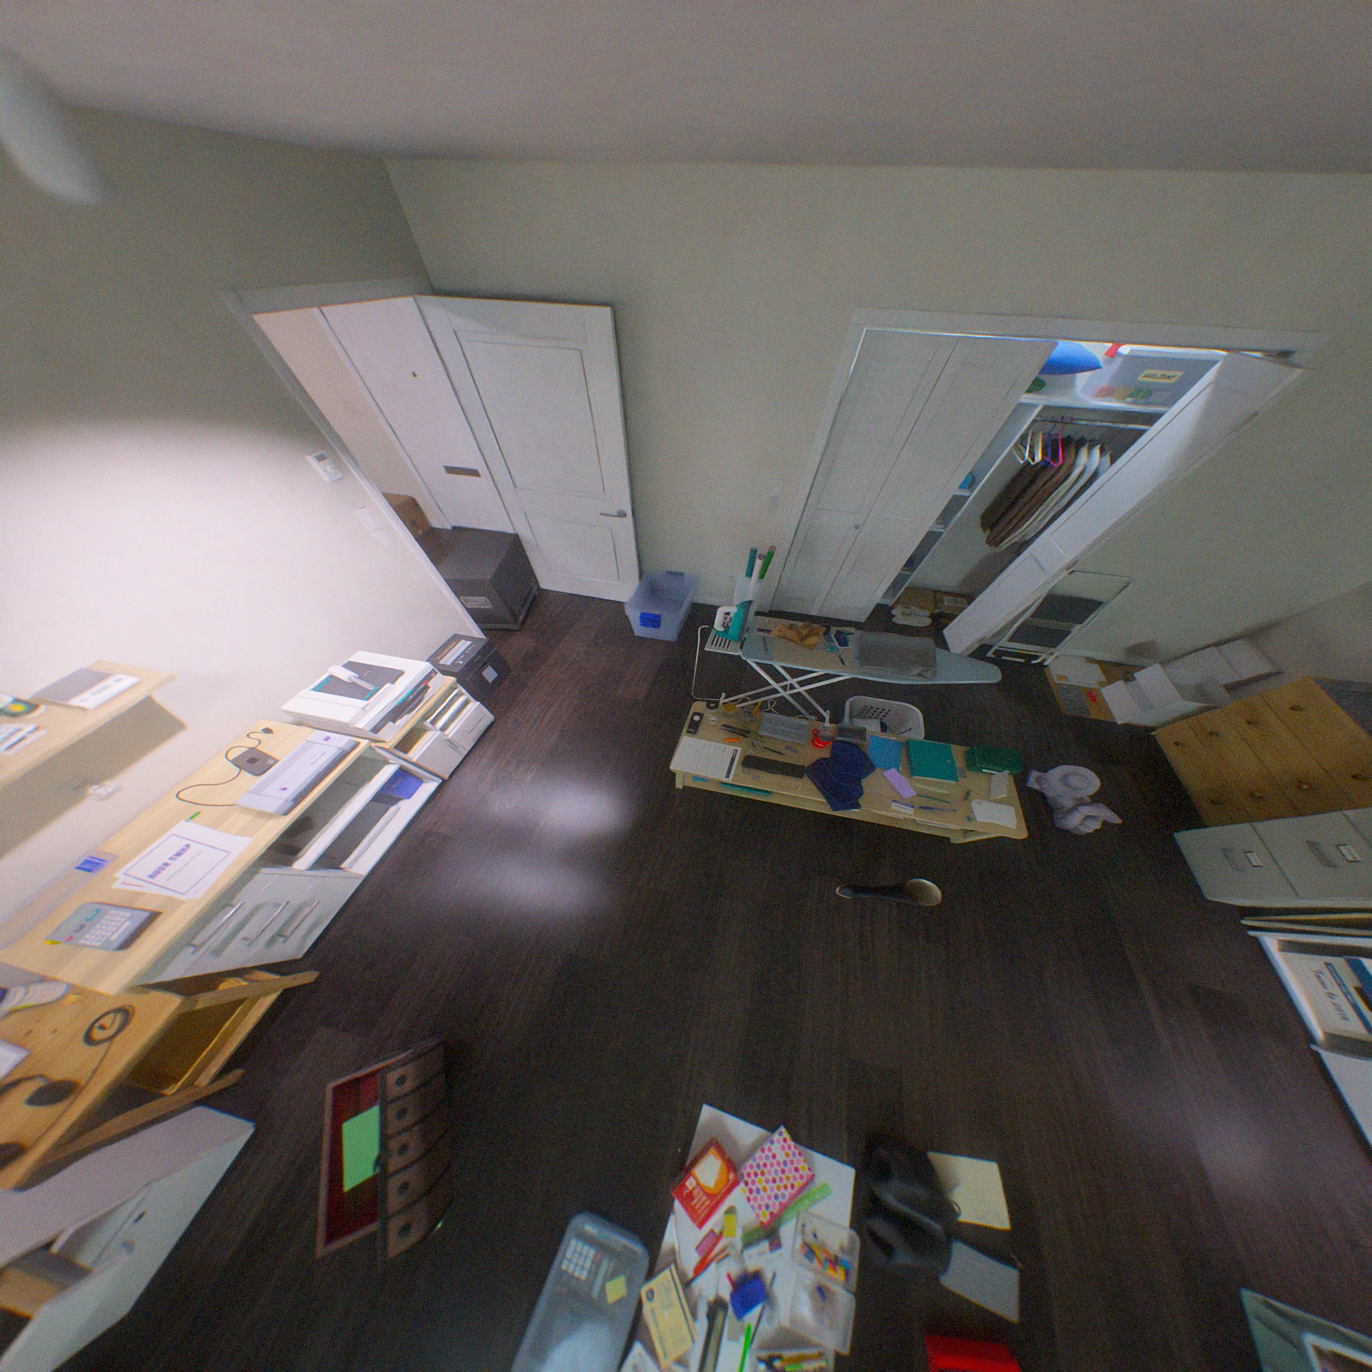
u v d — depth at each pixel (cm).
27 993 108.7
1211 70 53.4
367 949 169.2
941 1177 131.5
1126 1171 133.5
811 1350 109.2
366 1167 116.9
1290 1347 108.4
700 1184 126.1
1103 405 193.6
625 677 276.5
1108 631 275.6
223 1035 135.9
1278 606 234.4
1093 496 202.3
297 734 159.0
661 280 163.9
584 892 185.8
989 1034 155.9
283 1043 149.3
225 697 151.0
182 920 116.0
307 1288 115.1
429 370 274.2
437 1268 117.8
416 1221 101.3
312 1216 123.5
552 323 172.2
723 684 274.4
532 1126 136.9
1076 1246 123.2
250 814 137.2
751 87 65.5
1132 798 224.8
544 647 294.4
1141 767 238.4
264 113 92.5
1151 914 185.6
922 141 95.8
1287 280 132.7
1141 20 42.5
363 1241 120.6
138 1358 107.4
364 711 161.9
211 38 54.9
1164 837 210.2
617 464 223.4
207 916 123.5
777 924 179.1
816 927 178.7
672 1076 145.9
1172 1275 120.2
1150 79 56.9
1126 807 221.0
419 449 331.6
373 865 183.9
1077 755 243.0
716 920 179.6
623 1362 108.7
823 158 119.9
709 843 202.3
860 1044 153.0
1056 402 196.2
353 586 185.7
